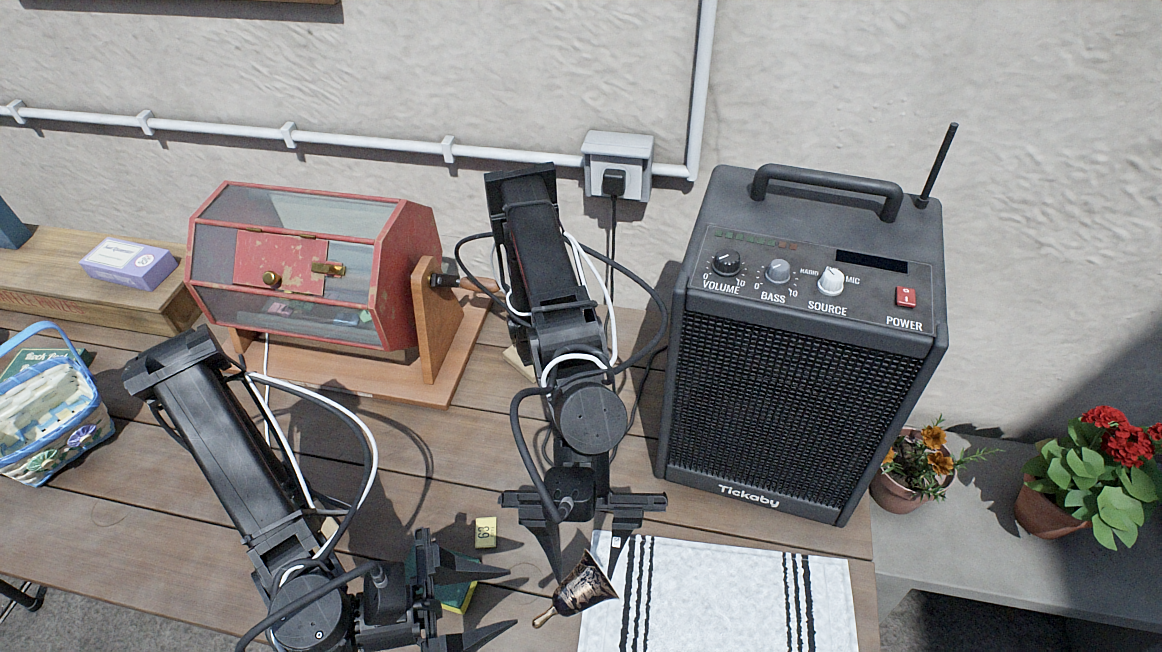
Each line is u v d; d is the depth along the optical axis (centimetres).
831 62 92.9
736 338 74.6
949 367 130.6
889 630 155.9
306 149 126.3
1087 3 80.6
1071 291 111.4
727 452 93.2
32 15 117.2
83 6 113.4
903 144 99.3
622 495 67.6
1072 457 107.6
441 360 117.5
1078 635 148.7
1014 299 115.3
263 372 118.8
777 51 93.5
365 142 118.7
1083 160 94.8
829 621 87.7
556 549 69.2
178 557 98.0
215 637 161.5
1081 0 80.5
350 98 115.5
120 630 163.5
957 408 138.7
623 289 134.9
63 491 106.2
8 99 134.0
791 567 92.7
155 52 117.3
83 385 112.8
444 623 90.2
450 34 102.6
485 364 120.1
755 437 88.4
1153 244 101.8
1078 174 96.5
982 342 124.0
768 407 81.5
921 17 86.1
